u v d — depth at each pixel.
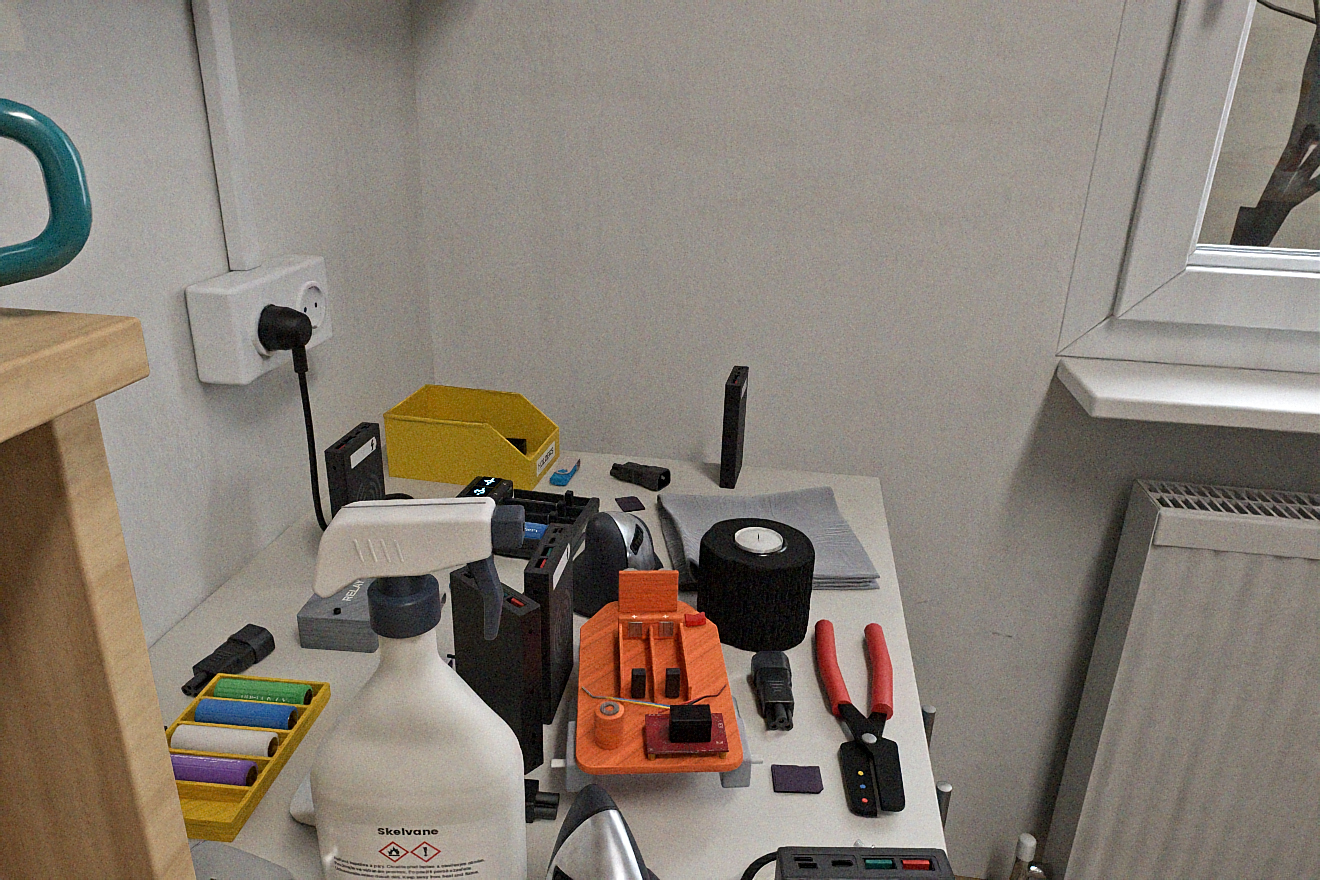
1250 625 1.082
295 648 0.711
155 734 0.337
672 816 0.562
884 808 0.561
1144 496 1.093
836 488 1.023
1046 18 0.988
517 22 1.065
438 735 0.445
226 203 0.746
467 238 1.168
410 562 0.417
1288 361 1.082
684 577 0.813
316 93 0.886
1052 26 0.990
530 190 1.134
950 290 1.107
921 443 1.182
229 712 0.609
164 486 0.712
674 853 0.536
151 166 0.669
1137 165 1.028
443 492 0.980
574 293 1.174
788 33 1.029
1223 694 1.120
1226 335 1.081
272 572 0.815
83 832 0.342
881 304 1.124
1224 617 1.087
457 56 1.088
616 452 1.248
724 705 0.584
